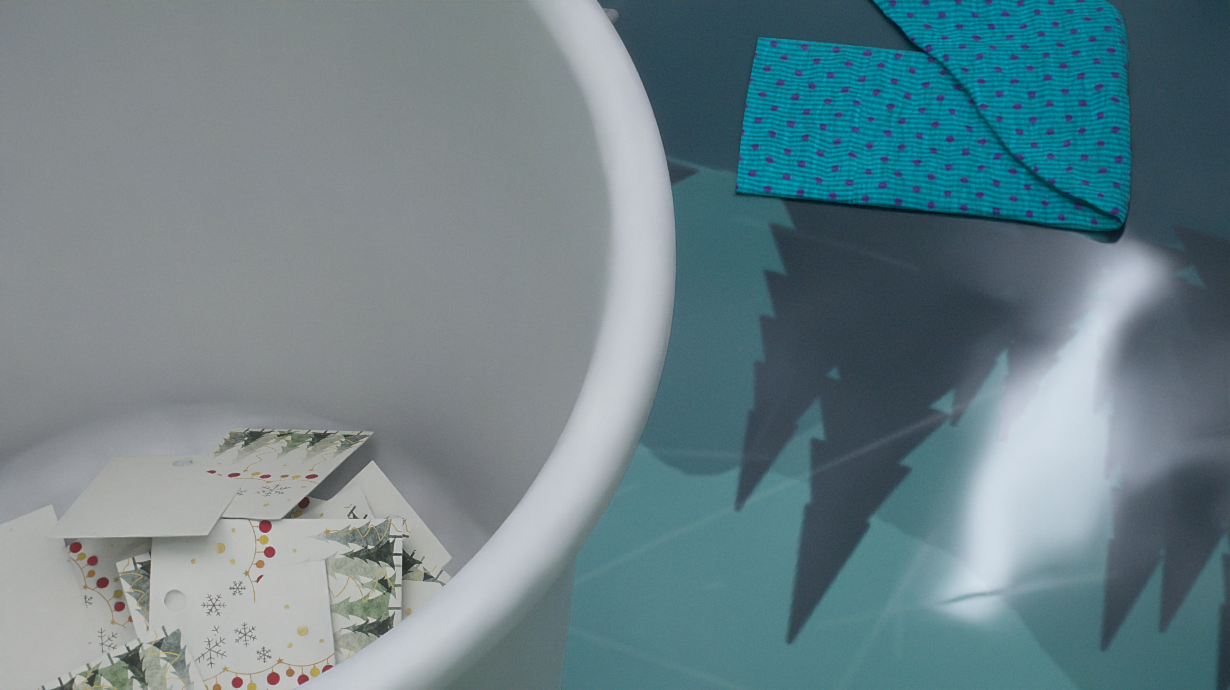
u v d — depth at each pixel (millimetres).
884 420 1029
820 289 1056
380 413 999
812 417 1030
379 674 675
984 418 1028
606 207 748
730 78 1104
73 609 967
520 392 908
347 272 946
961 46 1102
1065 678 978
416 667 677
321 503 979
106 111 902
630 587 997
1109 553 1001
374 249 929
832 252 1064
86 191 929
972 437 1025
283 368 1000
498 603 686
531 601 695
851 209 1074
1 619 969
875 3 1121
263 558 940
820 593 995
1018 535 1005
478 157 850
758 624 990
